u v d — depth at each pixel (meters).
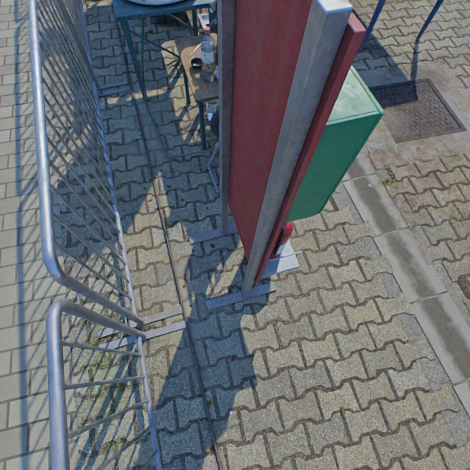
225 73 0.960
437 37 3.104
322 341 1.841
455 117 2.635
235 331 1.859
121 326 1.375
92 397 1.697
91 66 2.607
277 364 1.783
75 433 0.781
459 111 2.669
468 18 3.247
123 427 1.638
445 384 1.754
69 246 2.074
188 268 2.020
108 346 1.799
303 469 1.574
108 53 2.910
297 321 1.890
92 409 1.671
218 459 1.572
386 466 1.588
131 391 1.711
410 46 3.030
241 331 1.858
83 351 1.794
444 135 2.550
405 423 1.672
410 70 2.881
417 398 1.725
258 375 1.760
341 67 0.433
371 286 1.989
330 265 2.049
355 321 1.894
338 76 0.446
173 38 3.020
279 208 0.854
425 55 2.976
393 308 1.932
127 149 2.431
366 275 2.021
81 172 2.328
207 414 1.656
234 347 1.818
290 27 0.542
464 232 2.168
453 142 2.516
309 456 1.601
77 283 1.010
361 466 1.585
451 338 1.867
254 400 1.706
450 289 1.997
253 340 1.836
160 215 2.167
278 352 1.810
